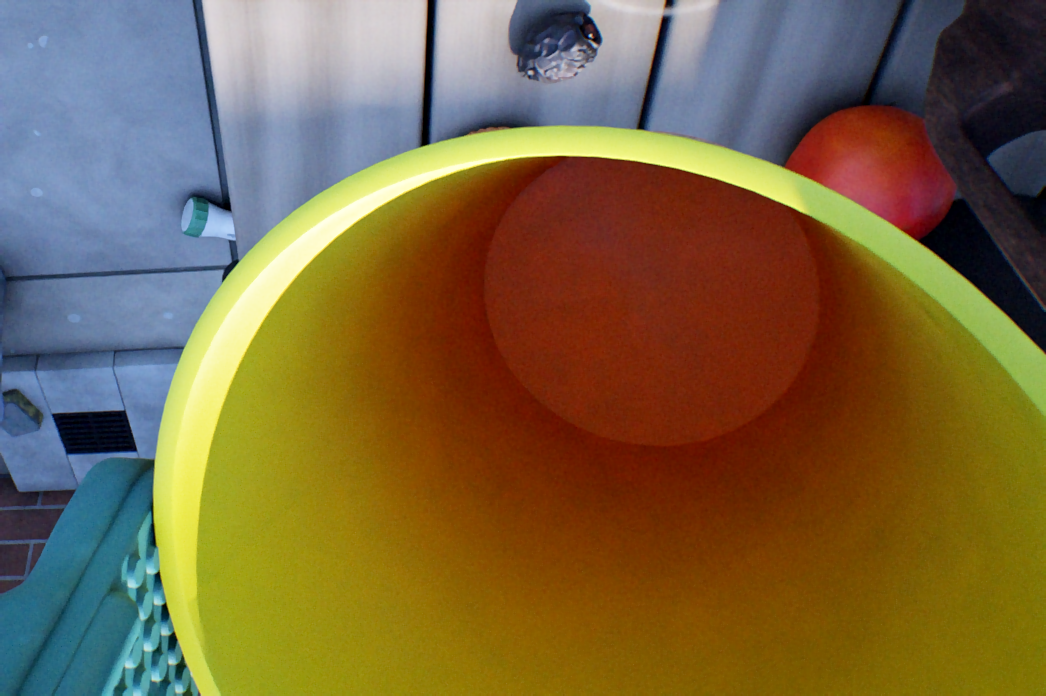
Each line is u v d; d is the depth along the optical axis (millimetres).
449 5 370
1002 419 87
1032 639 90
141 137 1484
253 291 101
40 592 96
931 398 114
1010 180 418
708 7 367
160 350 1818
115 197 1569
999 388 81
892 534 123
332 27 378
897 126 368
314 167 426
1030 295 380
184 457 106
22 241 1643
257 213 445
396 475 155
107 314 1763
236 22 377
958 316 74
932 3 362
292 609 121
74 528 105
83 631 92
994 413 89
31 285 1717
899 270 75
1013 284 386
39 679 88
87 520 106
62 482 2069
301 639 120
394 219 125
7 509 2078
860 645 116
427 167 89
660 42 385
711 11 368
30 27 1358
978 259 400
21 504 2083
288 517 127
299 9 373
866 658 113
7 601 96
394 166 90
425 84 491
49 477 2057
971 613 100
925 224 369
